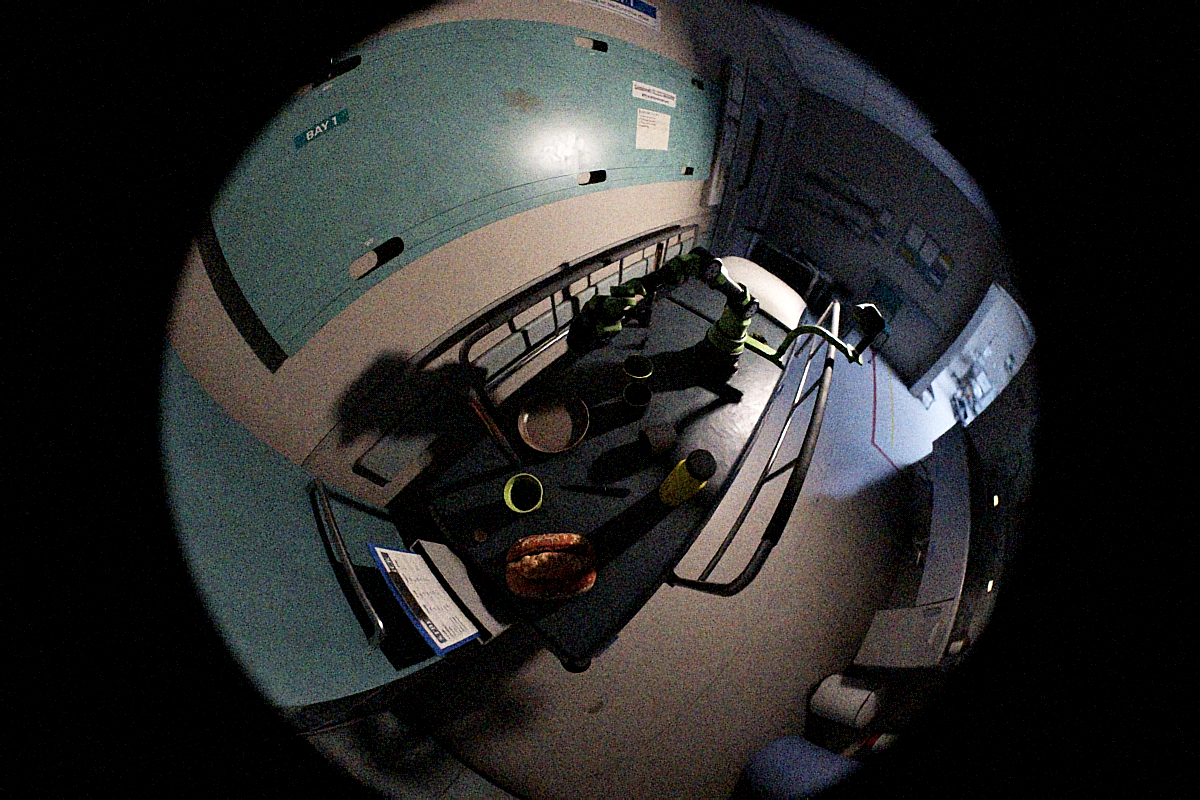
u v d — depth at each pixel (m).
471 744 0.532
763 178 1.561
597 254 0.865
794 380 1.857
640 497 0.665
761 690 0.740
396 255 0.390
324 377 0.387
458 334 0.652
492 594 0.551
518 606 0.512
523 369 0.970
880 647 0.429
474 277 0.583
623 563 0.577
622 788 0.389
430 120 0.211
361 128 0.129
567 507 0.649
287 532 0.214
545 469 0.701
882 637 0.469
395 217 0.312
